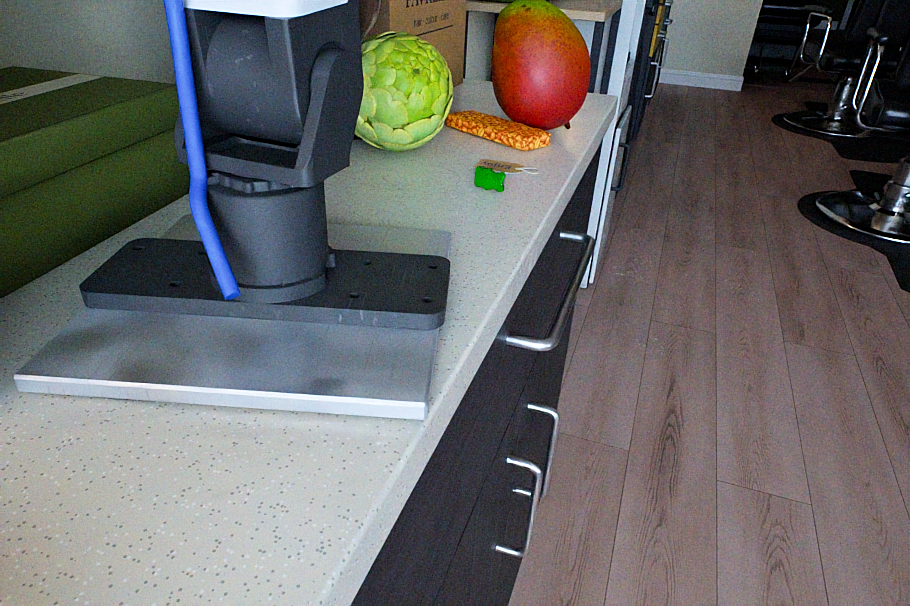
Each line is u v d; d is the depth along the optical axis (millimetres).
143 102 448
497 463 603
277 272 334
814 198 3000
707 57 5002
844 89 4008
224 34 303
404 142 599
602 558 1255
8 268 372
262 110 305
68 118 394
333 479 263
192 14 291
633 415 1628
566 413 1625
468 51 1723
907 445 1570
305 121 302
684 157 3501
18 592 214
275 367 307
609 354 1857
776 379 1783
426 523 379
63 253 409
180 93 299
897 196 2709
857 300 2190
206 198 315
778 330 2004
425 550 392
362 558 246
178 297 340
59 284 389
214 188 319
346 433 286
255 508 248
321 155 309
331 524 243
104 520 241
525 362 638
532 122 682
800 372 1816
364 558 249
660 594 1192
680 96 4788
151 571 223
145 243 393
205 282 355
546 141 663
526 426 765
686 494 1406
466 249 451
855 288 2264
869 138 3931
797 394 1728
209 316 344
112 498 250
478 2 1475
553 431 741
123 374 298
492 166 604
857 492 1430
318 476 264
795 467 1490
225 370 304
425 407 289
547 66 644
